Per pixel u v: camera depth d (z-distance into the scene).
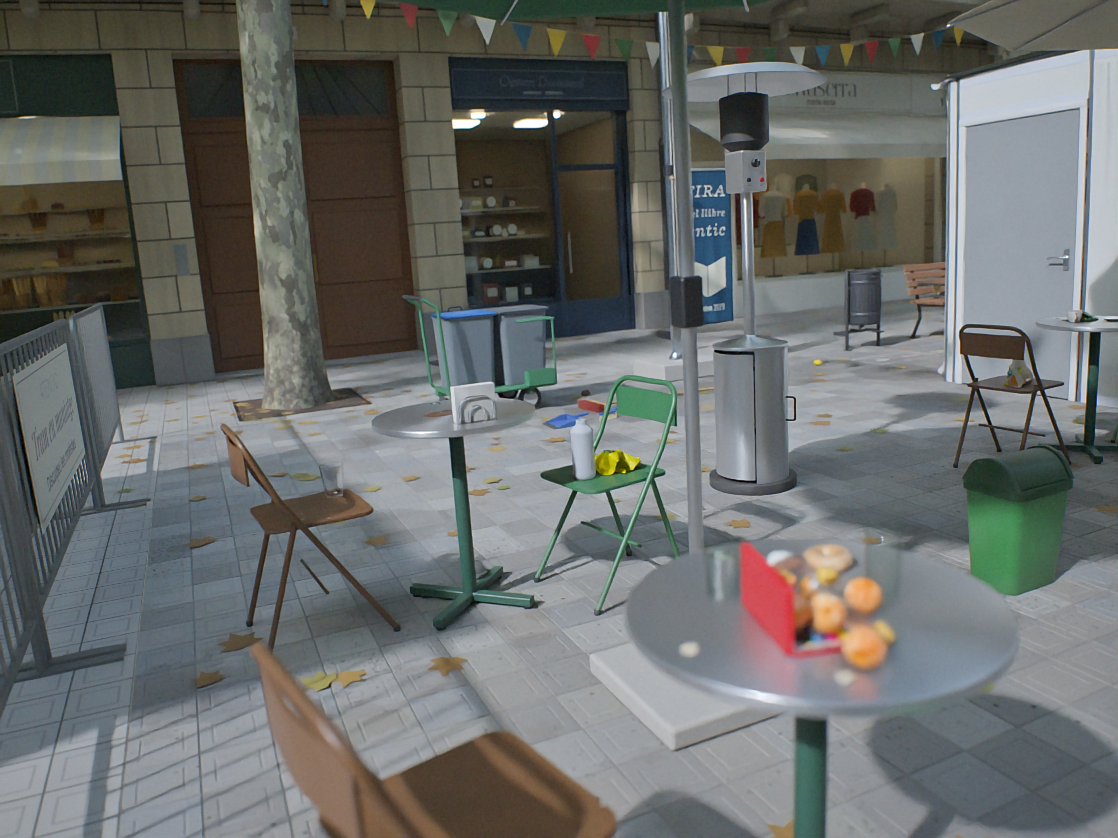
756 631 1.260
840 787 2.009
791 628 1.161
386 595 3.356
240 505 4.730
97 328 5.957
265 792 2.133
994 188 6.287
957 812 1.885
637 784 2.080
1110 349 5.629
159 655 2.934
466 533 3.161
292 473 5.364
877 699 1.053
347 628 3.070
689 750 2.212
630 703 2.389
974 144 6.390
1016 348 4.148
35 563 2.958
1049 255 5.952
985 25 3.784
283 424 6.992
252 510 3.034
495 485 4.802
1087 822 1.810
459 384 6.672
